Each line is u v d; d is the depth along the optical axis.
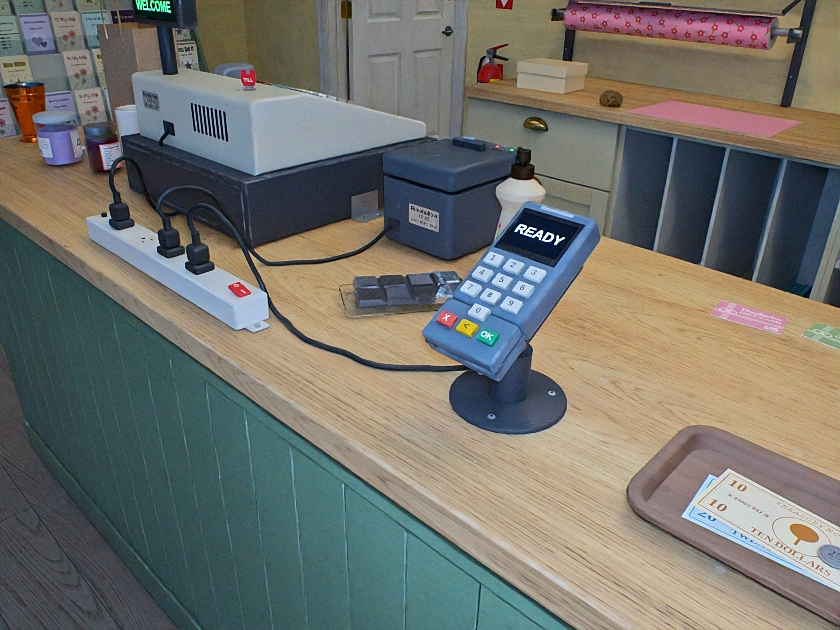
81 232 1.078
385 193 1.033
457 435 0.634
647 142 2.257
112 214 0.983
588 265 1.000
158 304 0.859
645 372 0.739
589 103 2.193
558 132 2.270
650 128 2.021
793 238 2.173
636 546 0.515
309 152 1.061
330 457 0.726
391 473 0.590
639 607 0.465
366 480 0.623
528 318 0.582
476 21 3.035
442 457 0.605
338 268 0.970
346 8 3.747
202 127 1.067
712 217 2.028
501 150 1.044
